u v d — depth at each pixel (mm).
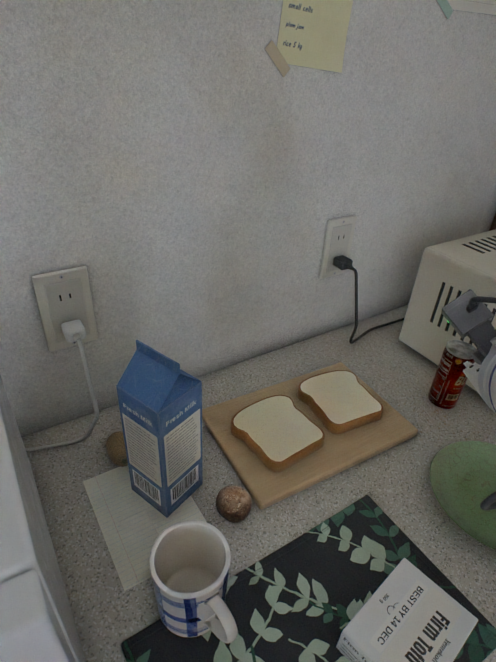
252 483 634
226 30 567
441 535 598
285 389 807
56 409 715
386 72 738
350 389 785
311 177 763
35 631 228
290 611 507
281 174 726
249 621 496
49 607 253
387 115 786
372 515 617
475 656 476
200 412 563
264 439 677
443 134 891
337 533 592
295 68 645
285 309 895
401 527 605
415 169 898
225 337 842
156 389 500
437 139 889
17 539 260
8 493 285
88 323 662
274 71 630
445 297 832
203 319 790
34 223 558
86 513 597
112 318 688
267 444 669
